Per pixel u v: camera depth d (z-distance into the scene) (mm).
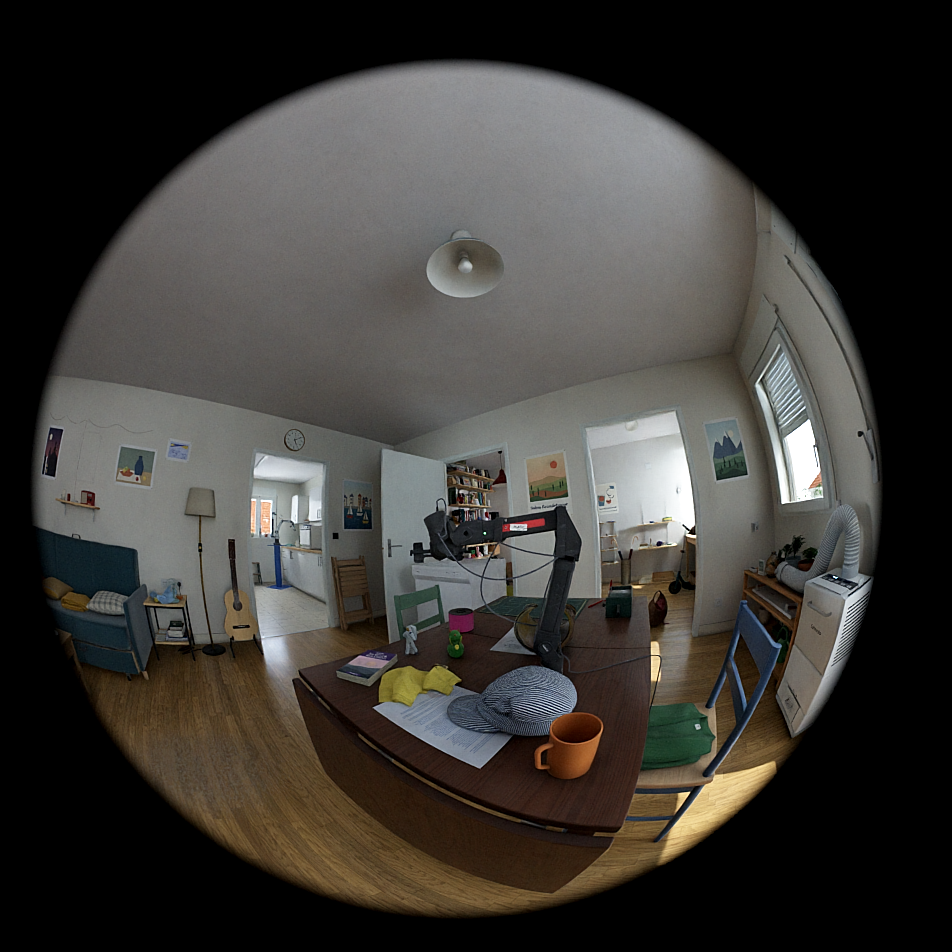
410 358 1976
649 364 1898
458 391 2566
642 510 3962
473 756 300
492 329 1676
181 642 1106
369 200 645
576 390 2422
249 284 899
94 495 669
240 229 520
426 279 1206
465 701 462
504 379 2361
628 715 317
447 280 986
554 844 87
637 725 277
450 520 707
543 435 2618
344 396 2448
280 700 1128
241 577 2055
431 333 1697
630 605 850
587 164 391
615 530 4248
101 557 637
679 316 1208
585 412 2356
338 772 400
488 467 5796
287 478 5615
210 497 1709
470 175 561
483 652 770
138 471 1211
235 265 721
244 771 399
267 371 1779
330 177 458
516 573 2647
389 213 742
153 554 1277
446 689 529
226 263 674
